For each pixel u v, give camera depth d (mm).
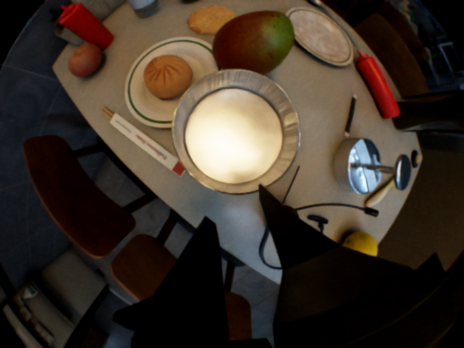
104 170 948
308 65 243
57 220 207
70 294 675
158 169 265
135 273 288
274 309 1316
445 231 356
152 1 147
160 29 206
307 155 278
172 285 61
